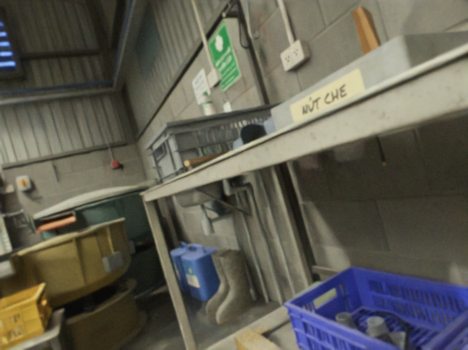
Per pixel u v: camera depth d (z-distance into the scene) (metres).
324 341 0.868
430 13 0.785
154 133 3.319
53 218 3.218
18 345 1.261
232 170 0.453
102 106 4.221
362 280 1.092
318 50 1.123
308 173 1.344
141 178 4.239
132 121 4.376
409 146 0.922
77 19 4.218
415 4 0.810
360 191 1.123
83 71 4.188
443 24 0.767
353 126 0.249
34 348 1.228
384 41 0.905
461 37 0.295
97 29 4.213
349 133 0.254
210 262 2.284
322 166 1.260
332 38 1.058
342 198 1.210
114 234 2.070
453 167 0.832
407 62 0.255
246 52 1.402
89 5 4.203
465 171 0.810
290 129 0.314
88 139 4.096
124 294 2.036
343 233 1.253
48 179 3.751
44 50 3.997
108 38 4.364
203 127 0.897
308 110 0.364
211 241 2.636
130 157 4.209
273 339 1.102
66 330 1.583
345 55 1.031
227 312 1.837
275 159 0.353
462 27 0.736
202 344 1.655
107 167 4.064
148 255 3.032
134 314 2.148
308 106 0.362
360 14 0.578
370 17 0.599
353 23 0.976
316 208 1.356
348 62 1.028
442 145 0.842
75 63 4.135
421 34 0.266
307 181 1.364
